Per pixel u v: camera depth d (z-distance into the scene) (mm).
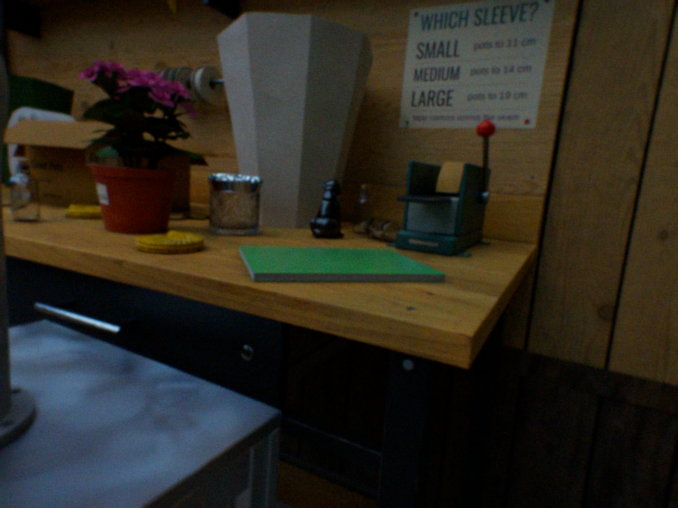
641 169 924
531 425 1061
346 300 431
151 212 734
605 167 935
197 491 338
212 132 1378
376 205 1132
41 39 1693
